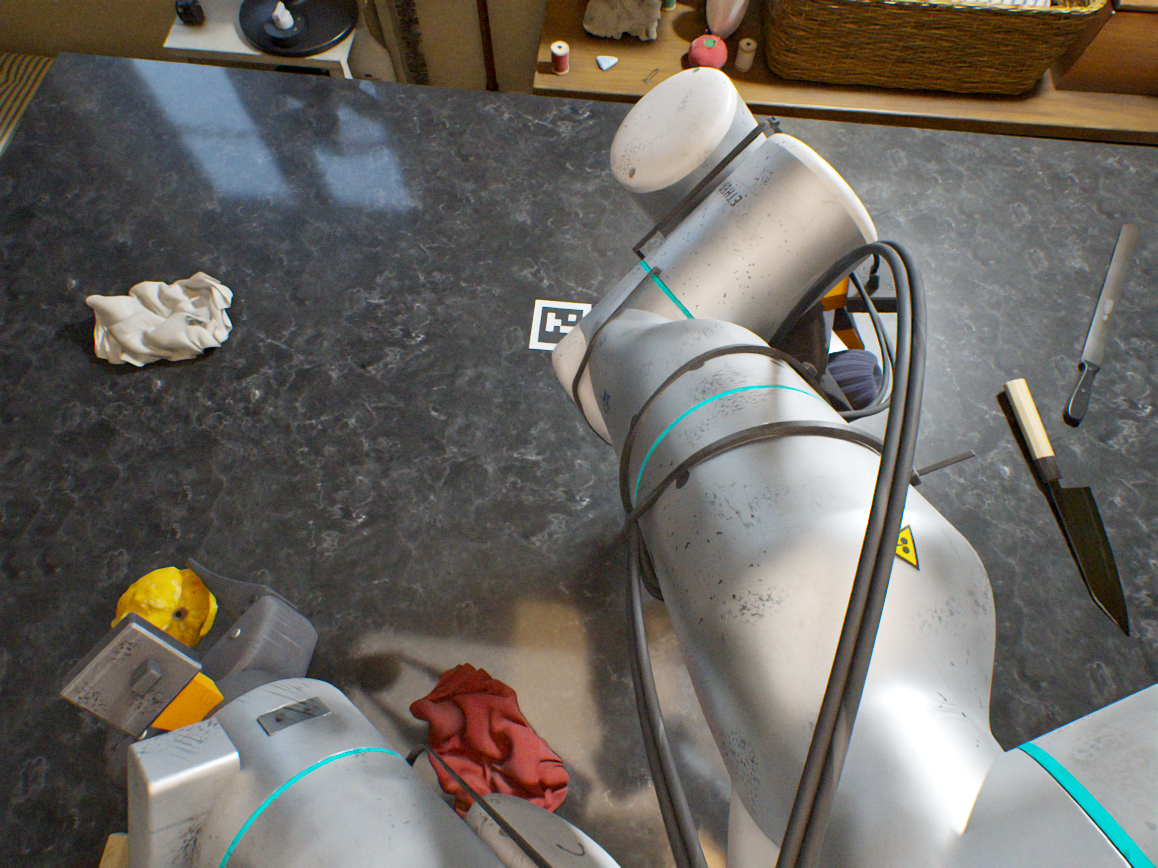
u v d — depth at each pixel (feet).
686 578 0.782
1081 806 0.476
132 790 1.005
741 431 0.849
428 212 3.390
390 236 3.333
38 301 3.172
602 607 2.678
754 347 1.078
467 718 2.395
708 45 3.914
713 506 0.794
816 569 0.664
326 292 3.209
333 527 2.786
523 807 1.240
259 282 3.225
